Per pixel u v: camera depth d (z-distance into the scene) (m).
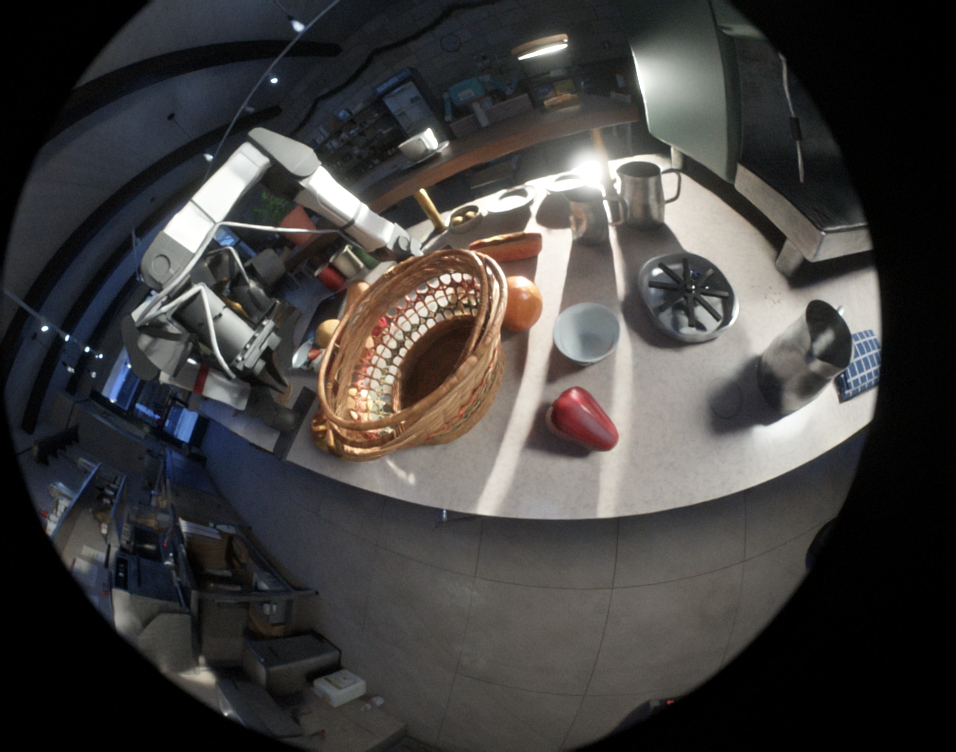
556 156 2.555
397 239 0.483
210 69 0.806
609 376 0.262
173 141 1.236
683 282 0.233
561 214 0.476
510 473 0.260
